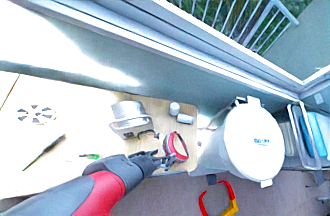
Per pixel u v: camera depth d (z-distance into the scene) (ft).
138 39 1.163
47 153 1.190
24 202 0.498
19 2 0.824
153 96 2.227
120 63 1.473
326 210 7.926
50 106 1.289
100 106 1.515
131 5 1.079
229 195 4.406
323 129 2.960
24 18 0.976
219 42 1.494
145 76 1.721
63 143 1.264
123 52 1.339
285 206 5.924
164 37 1.320
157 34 1.282
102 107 1.523
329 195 8.765
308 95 2.786
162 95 2.224
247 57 1.757
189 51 1.458
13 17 0.964
